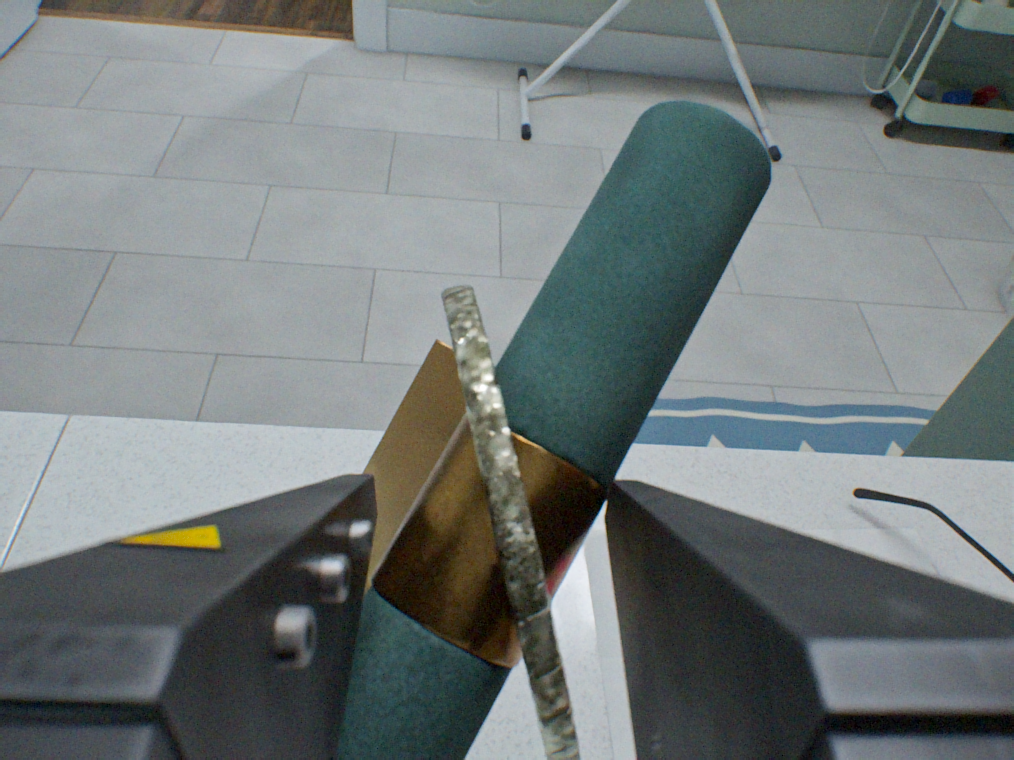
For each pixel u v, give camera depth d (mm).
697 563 82
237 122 2207
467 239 1963
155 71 2347
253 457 393
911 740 50
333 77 2425
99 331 1638
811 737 52
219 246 1853
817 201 2240
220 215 1929
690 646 84
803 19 2522
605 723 324
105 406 1513
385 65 2507
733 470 418
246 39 2532
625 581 124
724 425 1637
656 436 1598
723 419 1647
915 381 1788
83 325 1645
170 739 52
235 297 1746
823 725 51
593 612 356
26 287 1701
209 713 59
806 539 90
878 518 407
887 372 1799
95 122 2140
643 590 110
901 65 2603
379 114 2309
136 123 2156
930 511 382
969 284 2054
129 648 52
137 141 2100
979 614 61
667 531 96
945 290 2026
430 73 2502
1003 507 420
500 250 1947
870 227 2181
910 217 2236
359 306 1766
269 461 393
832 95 2689
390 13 2477
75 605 58
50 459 382
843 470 426
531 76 2555
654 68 2628
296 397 1576
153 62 2380
